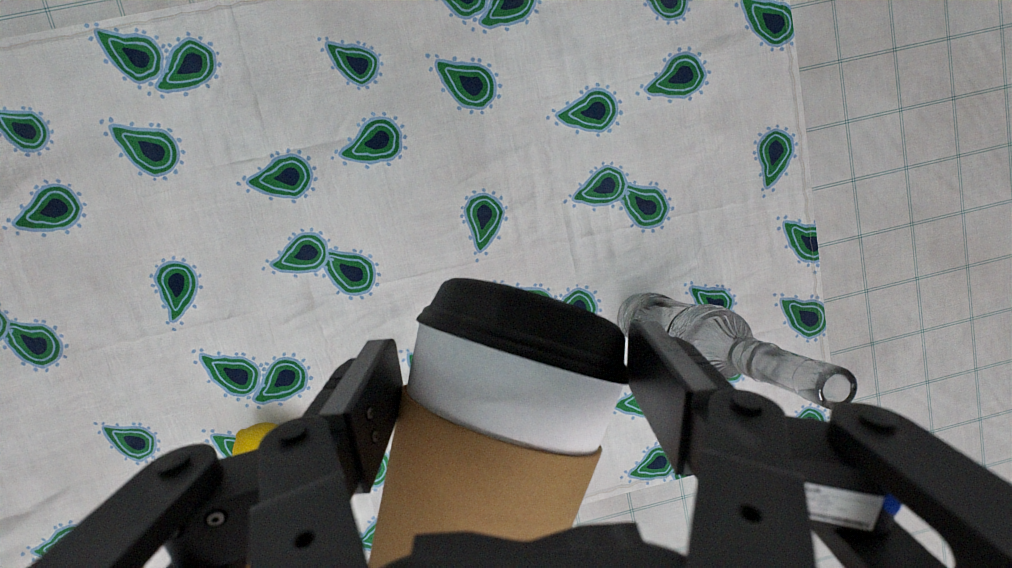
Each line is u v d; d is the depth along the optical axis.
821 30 0.432
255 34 0.390
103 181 0.394
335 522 0.051
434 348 0.104
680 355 0.094
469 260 0.429
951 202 0.464
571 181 0.428
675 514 0.479
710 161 0.437
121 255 0.402
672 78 0.425
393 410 0.112
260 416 0.430
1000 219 0.471
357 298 0.424
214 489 0.071
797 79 0.435
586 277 0.440
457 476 0.095
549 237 0.433
